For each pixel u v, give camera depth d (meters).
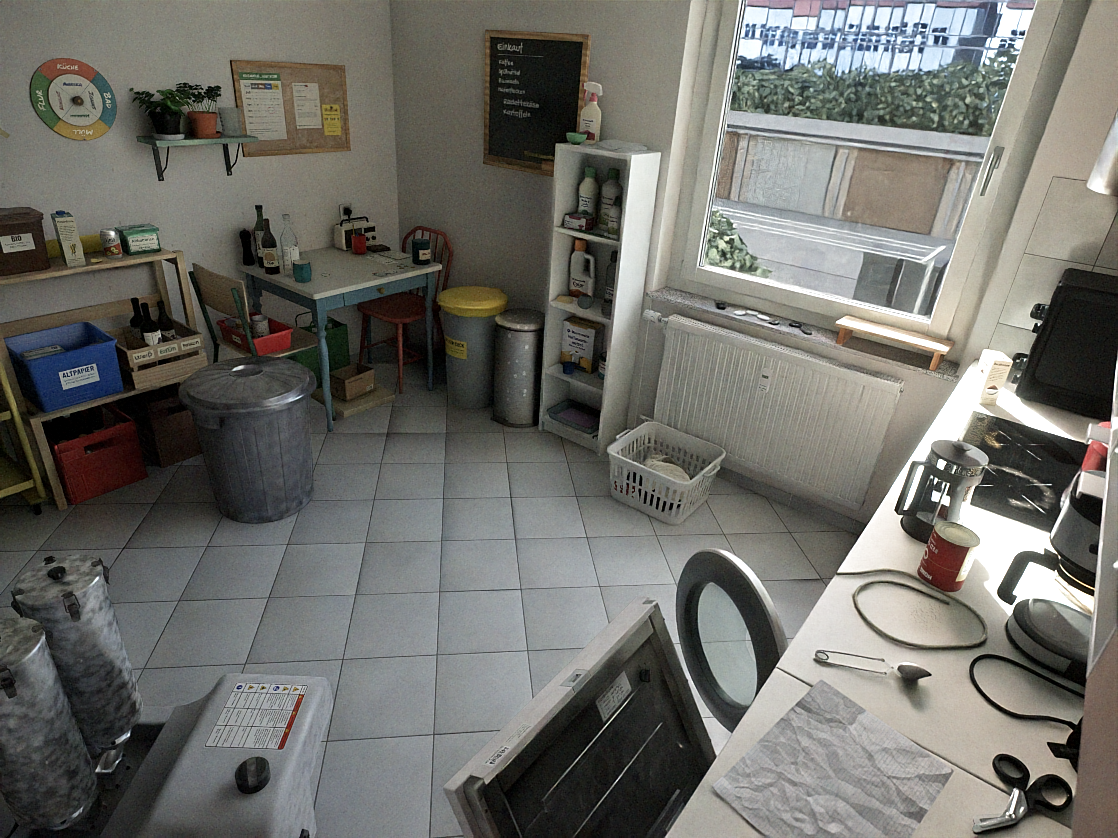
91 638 1.479
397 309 3.889
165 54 2.919
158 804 1.406
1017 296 2.359
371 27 3.629
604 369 3.386
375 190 3.987
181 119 3.051
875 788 0.949
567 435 3.589
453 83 3.577
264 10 3.177
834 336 2.846
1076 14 2.132
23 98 2.597
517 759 1.137
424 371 4.243
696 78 2.921
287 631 2.306
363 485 3.101
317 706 1.654
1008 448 1.873
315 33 3.402
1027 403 2.165
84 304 2.989
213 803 1.413
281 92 3.352
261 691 1.659
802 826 0.894
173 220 3.165
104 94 2.790
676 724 1.462
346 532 2.795
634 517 3.018
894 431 2.771
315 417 3.633
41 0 2.545
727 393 3.060
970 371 2.379
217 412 2.499
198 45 3.008
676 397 3.229
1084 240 2.198
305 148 3.547
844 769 0.972
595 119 3.027
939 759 0.997
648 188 2.992
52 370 2.621
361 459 3.294
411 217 4.110
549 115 3.267
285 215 3.189
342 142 3.704
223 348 3.566
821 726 1.034
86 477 2.832
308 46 3.396
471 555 2.717
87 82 2.726
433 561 2.671
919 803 0.933
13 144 2.618
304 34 3.360
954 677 1.138
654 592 2.596
